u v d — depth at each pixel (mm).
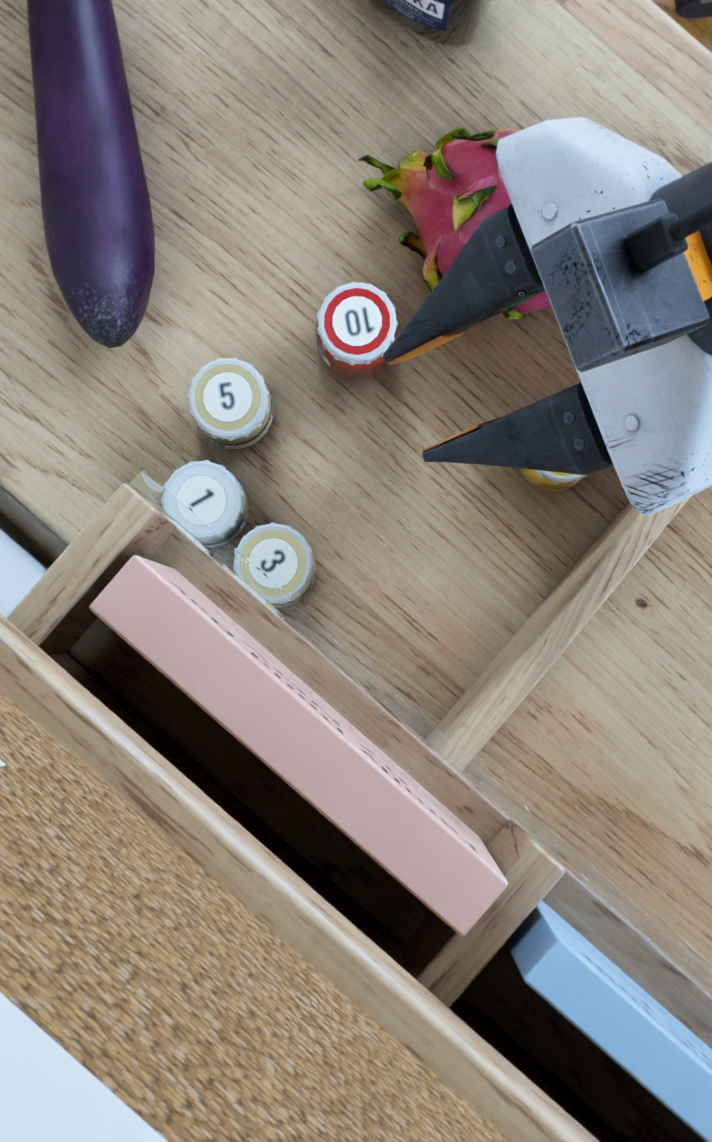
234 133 864
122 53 865
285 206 863
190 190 863
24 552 864
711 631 858
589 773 856
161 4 866
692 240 613
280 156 864
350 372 841
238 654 480
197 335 861
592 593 760
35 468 858
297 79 865
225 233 863
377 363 829
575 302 583
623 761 856
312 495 859
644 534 768
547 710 856
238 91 865
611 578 762
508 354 862
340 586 858
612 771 856
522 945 510
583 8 867
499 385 861
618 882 854
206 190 863
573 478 808
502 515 859
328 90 865
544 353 862
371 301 809
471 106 865
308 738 479
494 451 712
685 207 628
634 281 582
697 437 653
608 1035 477
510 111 865
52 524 858
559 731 856
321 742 479
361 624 857
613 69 866
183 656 480
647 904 854
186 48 865
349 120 865
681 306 591
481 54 866
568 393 685
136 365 860
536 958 483
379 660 857
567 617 756
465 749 748
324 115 865
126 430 859
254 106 865
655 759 856
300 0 866
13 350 860
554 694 857
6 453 859
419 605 858
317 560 858
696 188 629
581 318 583
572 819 855
